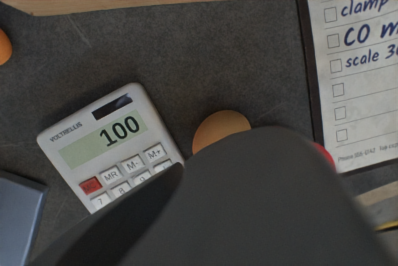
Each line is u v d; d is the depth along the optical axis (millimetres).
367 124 232
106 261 55
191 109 220
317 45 209
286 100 224
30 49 196
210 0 191
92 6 175
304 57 214
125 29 198
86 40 198
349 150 237
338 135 232
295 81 220
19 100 206
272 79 218
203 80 214
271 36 209
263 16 204
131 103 196
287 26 207
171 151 212
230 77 215
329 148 235
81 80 206
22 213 218
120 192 216
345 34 208
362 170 246
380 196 263
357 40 210
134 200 68
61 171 207
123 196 73
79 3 163
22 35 193
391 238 1409
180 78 212
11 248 226
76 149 202
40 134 196
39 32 193
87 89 208
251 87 219
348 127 231
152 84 211
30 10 170
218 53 209
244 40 208
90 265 50
